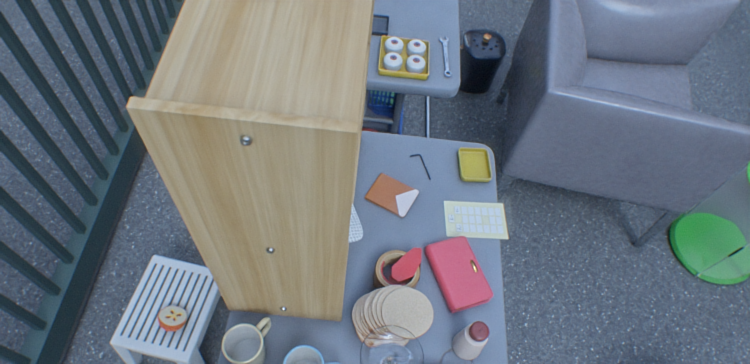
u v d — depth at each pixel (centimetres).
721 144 148.2
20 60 132.5
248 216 68.0
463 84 240.0
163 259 162.1
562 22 162.8
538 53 164.3
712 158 153.5
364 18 63.4
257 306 100.3
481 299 106.3
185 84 55.5
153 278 158.5
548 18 165.1
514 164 175.9
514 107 180.2
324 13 63.3
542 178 179.0
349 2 64.8
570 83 153.8
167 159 57.7
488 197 123.2
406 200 120.1
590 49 188.5
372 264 111.7
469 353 99.1
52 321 154.2
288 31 61.1
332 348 101.4
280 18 62.2
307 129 51.0
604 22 180.3
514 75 196.3
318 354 91.9
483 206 121.7
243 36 60.1
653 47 184.9
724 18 180.2
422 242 115.5
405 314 93.2
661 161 158.8
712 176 160.2
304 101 55.5
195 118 50.9
